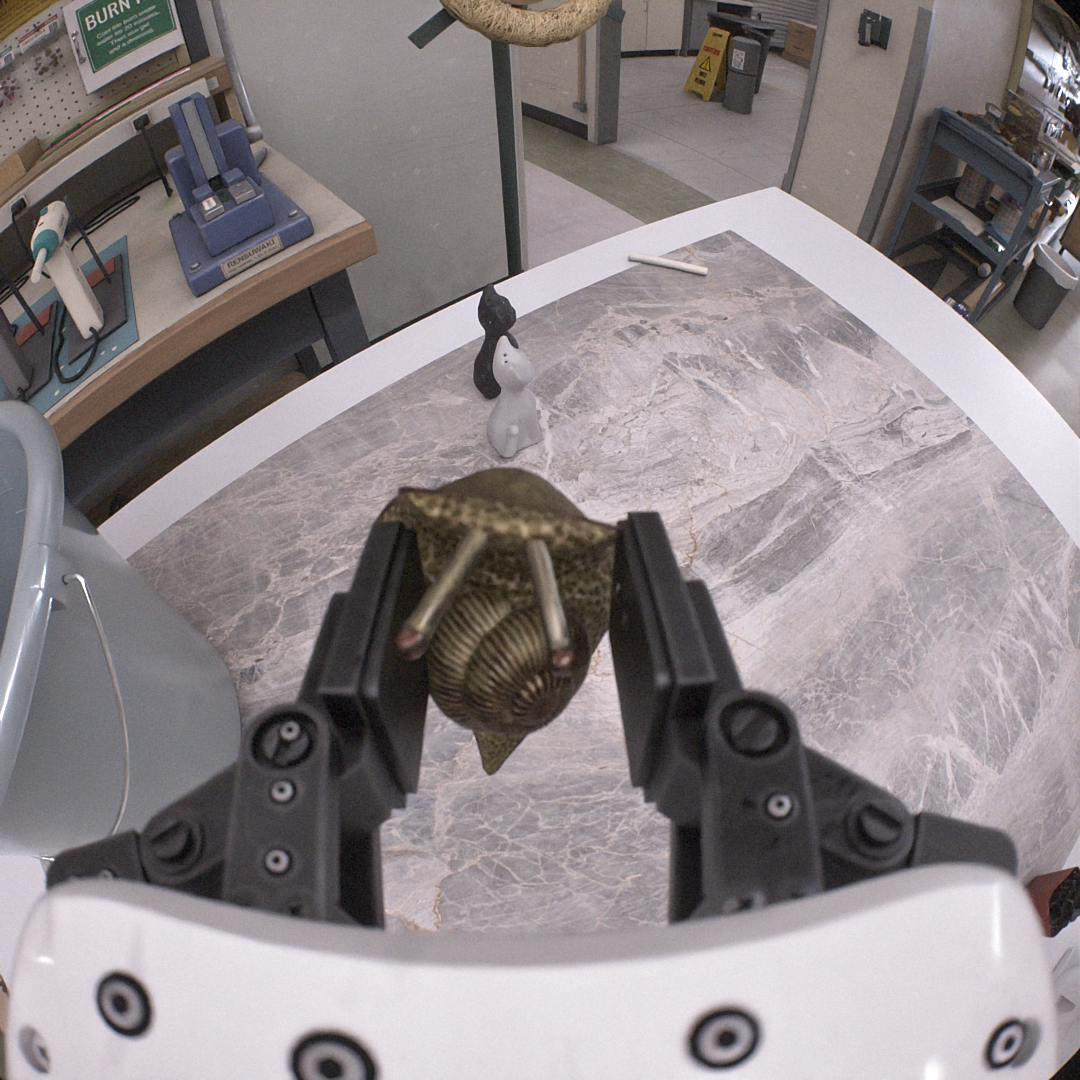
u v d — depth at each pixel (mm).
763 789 54
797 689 390
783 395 528
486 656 96
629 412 520
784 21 4175
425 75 987
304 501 487
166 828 52
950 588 419
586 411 522
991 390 541
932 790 336
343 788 64
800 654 403
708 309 593
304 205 563
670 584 79
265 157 667
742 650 408
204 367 576
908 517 456
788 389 532
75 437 453
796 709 382
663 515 466
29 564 157
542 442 506
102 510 1244
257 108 831
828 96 1294
